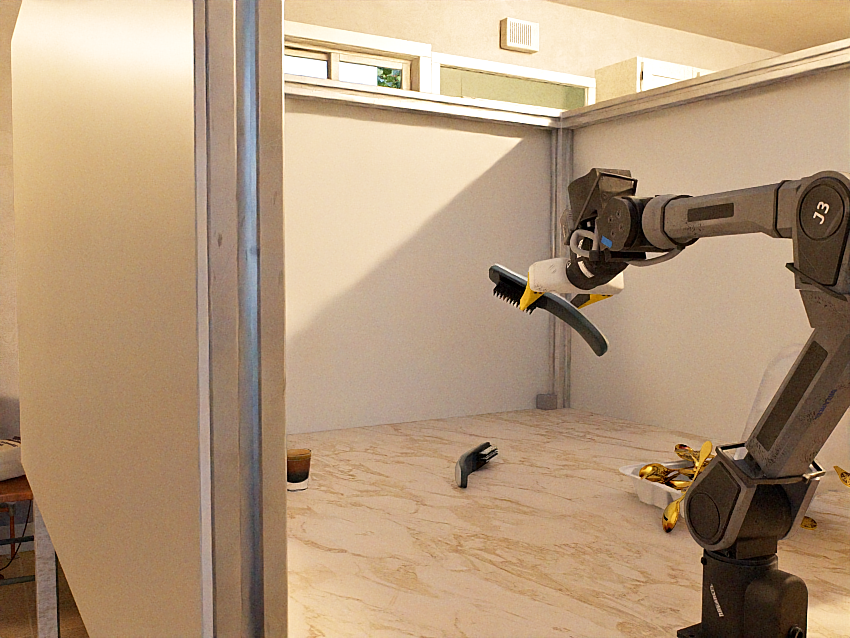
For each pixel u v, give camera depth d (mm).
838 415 631
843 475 976
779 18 4294
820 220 581
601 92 4187
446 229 1849
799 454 650
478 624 766
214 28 381
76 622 2370
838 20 4317
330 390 1718
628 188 902
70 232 764
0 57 2859
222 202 387
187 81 387
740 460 686
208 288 387
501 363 1951
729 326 1601
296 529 1051
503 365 1954
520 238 1961
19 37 1215
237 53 396
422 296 1825
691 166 1671
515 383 1976
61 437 875
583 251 891
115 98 549
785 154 1483
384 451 1518
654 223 794
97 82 611
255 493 411
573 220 931
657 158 1751
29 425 1236
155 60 444
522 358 1983
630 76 4000
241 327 405
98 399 646
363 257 1742
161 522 462
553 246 1998
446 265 1854
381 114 1746
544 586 860
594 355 1939
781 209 640
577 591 847
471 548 980
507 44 3879
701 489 709
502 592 844
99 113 606
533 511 1134
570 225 994
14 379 2938
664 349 1749
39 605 1402
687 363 1695
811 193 589
